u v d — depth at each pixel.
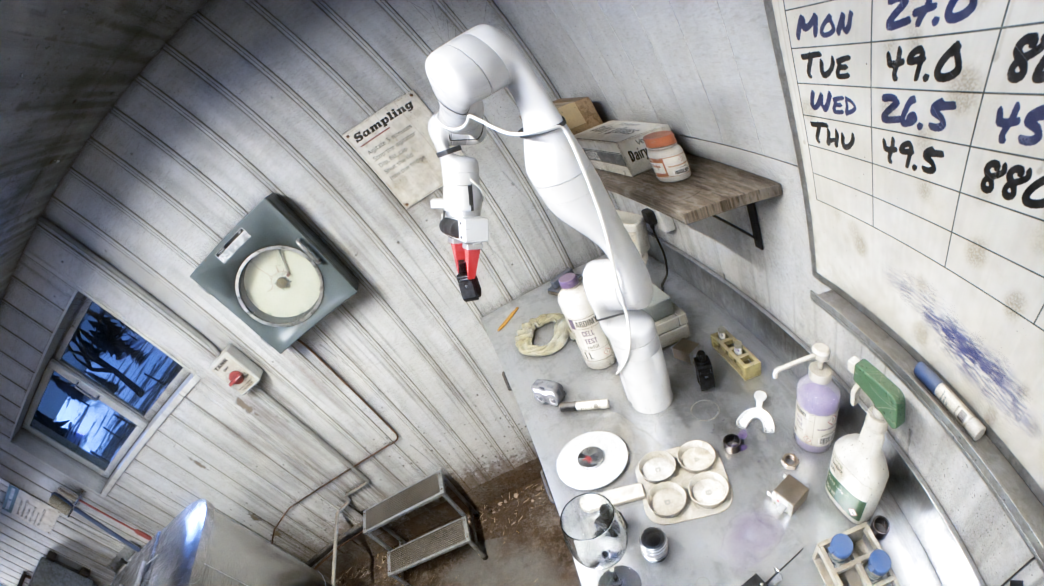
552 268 1.118
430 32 0.477
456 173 0.548
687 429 0.678
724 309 0.697
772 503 0.532
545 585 1.742
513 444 1.801
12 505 1.849
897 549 0.363
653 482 0.678
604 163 0.512
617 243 0.448
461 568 2.061
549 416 0.909
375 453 1.805
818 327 0.411
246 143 0.739
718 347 0.680
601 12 0.231
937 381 0.187
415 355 1.423
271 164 0.809
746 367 0.597
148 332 1.225
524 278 1.158
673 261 0.794
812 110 0.127
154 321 1.193
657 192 0.416
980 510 0.193
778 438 0.551
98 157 0.645
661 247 0.762
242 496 2.013
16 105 0.256
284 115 0.681
